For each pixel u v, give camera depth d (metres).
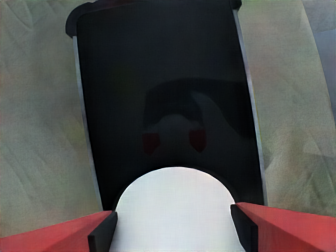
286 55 0.257
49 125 0.267
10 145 0.269
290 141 0.259
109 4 0.223
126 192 0.125
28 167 0.269
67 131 0.266
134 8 0.226
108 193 0.230
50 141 0.267
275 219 0.065
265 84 0.259
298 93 0.258
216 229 0.087
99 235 0.079
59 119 0.266
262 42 0.258
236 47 0.225
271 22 0.257
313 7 1.118
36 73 0.266
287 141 0.259
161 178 0.118
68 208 0.268
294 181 0.260
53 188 0.268
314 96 0.257
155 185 0.114
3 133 0.269
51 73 0.266
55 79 0.266
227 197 0.119
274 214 0.072
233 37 0.225
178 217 0.090
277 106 0.259
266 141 0.260
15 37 0.266
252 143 0.227
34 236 0.059
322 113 0.257
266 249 0.065
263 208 0.084
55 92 0.266
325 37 1.108
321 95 0.257
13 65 0.267
